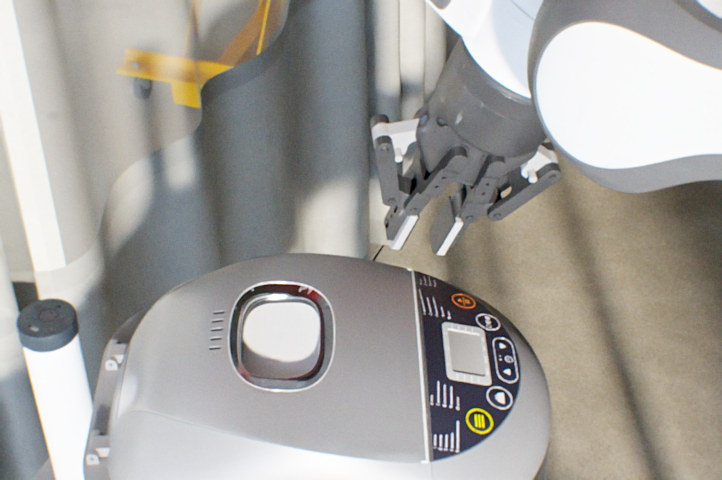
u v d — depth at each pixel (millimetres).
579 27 524
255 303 893
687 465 2153
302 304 898
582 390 2299
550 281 2544
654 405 2266
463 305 923
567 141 547
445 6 685
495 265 2588
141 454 816
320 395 821
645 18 509
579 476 2138
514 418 844
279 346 864
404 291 921
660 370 2336
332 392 824
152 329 884
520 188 793
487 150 719
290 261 932
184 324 872
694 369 2336
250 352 860
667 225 2681
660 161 527
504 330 908
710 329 2421
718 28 497
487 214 814
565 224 2691
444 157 755
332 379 831
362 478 795
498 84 691
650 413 2250
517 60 663
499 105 694
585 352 2378
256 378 829
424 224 2702
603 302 2490
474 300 934
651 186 545
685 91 505
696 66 500
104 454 857
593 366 2348
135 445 822
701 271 2559
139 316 973
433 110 734
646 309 2471
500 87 690
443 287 940
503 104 693
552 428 2227
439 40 2541
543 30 544
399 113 2354
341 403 818
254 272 915
